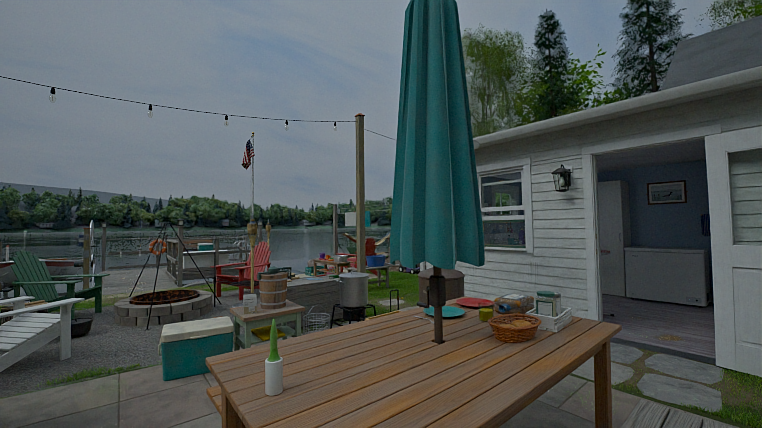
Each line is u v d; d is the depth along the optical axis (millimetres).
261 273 3209
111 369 2791
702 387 2366
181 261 7048
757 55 4940
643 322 3991
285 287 3271
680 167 5212
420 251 1311
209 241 11320
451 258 1273
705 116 2846
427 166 1347
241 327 4077
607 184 5610
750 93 2624
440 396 974
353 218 8157
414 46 1409
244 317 2886
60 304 2953
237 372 1152
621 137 3357
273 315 3034
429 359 1249
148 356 3146
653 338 3427
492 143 4420
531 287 4079
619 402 2213
